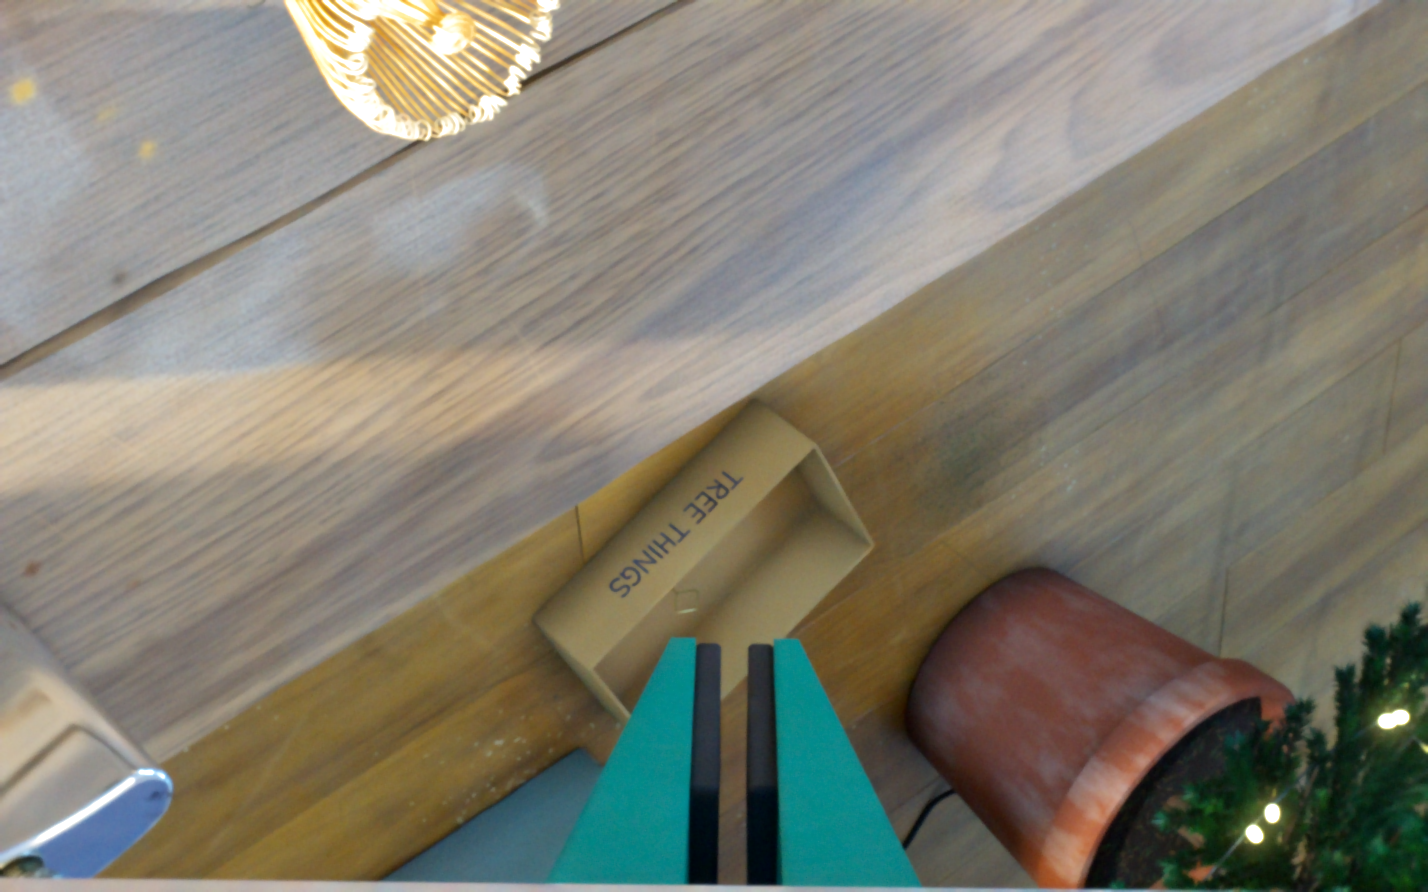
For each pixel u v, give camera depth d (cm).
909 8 97.4
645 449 100.8
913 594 279.7
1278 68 272.6
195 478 86.9
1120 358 281.7
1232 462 308.2
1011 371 270.0
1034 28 102.7
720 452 243.8
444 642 235.4
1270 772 258.1
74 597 86.2
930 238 105.3
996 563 286.9
